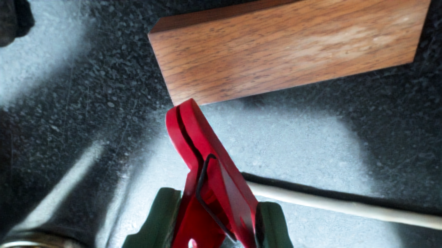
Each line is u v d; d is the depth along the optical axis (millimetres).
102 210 324
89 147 261
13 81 222
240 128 230
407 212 267
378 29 165
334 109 210
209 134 161
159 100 220
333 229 304
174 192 133
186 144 154
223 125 230
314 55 172
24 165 285
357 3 156
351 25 163
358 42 169
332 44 168
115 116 235
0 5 177
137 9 178
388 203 268
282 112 216
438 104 200
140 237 102
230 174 160
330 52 171
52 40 198
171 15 178
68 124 245
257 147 242
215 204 160
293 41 165
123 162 270
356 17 160
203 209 149
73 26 190
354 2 155
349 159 239
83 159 272
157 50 163
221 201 123
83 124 244
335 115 213
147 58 198
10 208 334
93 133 250
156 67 202
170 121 158
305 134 227
